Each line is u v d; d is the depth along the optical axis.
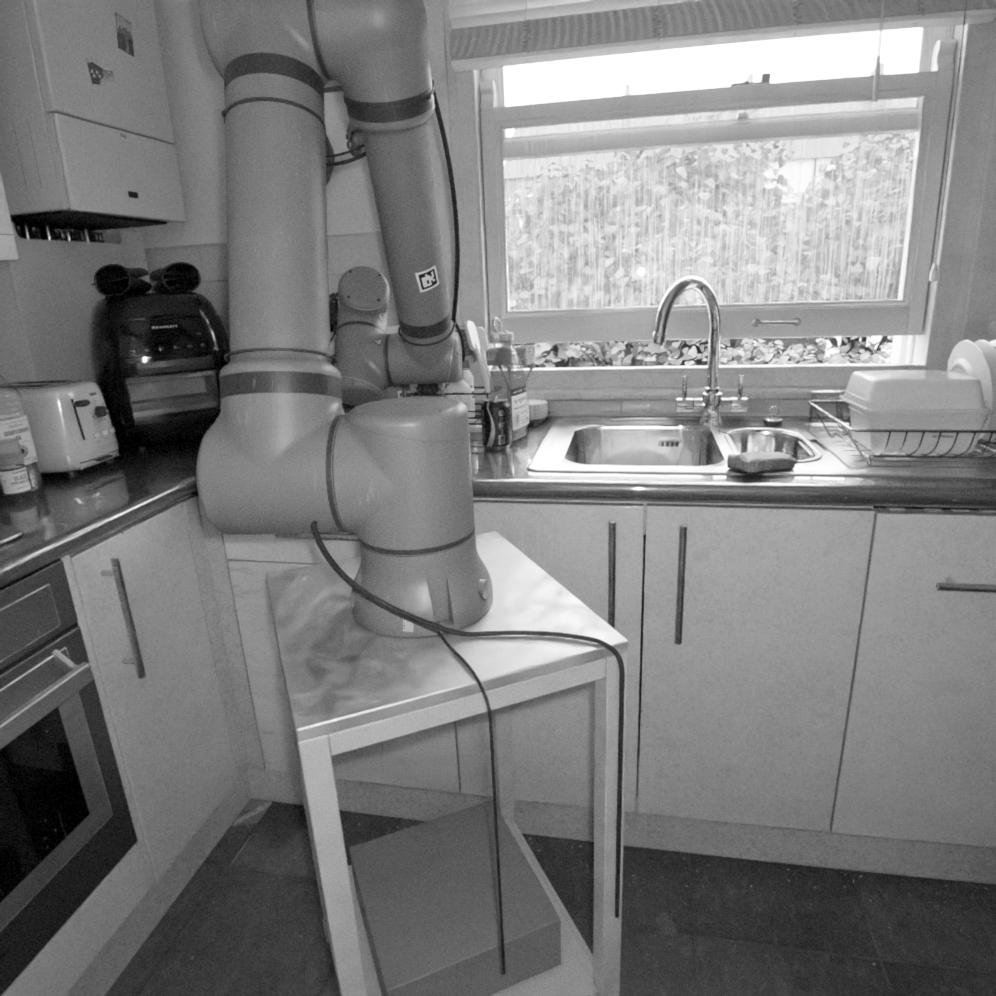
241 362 0.825
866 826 1.347
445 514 0.839
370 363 1.272
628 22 1.495
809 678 1.274
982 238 1.499
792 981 1.218
